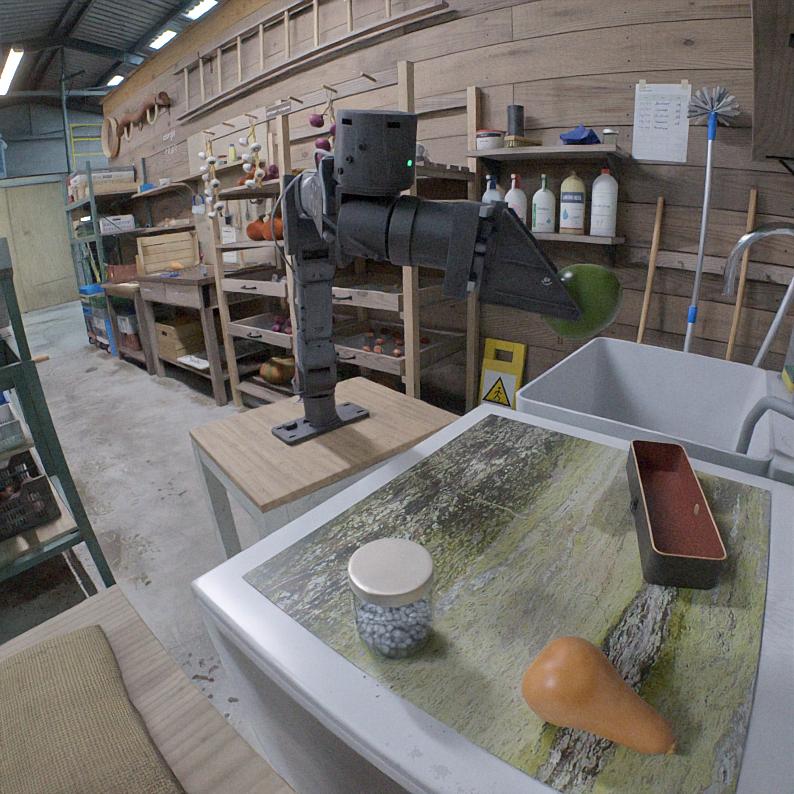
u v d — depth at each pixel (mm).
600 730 261
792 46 258
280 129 1952
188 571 1585
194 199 3456
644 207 1613
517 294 346
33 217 7450
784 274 1349
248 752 254
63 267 8212
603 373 1276
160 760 234
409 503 572
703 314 1604
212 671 1189
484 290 352
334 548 494
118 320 4055
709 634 351
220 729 268
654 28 1324
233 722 1042
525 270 337
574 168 1728
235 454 789
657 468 614
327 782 425
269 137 2697
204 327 2831
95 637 321
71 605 1370
